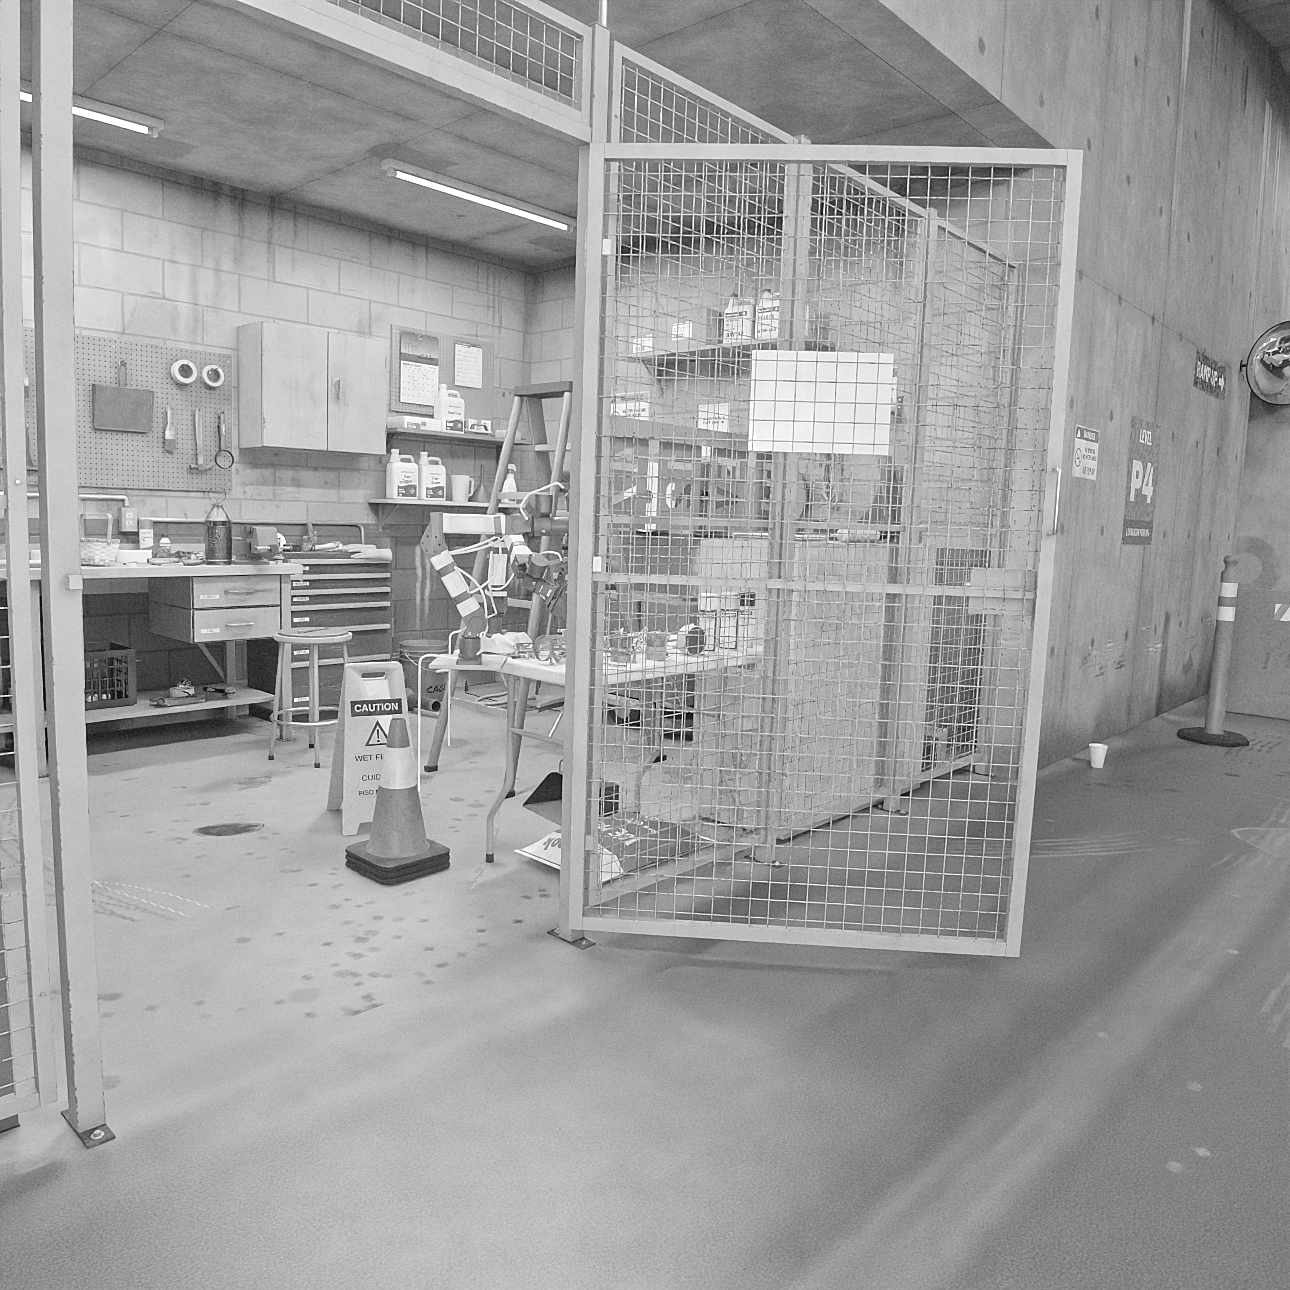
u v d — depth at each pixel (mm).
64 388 1656
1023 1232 1641
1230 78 6315
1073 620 5038
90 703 4557
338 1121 1890
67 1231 1556
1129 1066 2174
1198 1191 1750
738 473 5676
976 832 3859
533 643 3157
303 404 5300
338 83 3881
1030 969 2657
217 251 5158
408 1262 1533
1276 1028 2353
